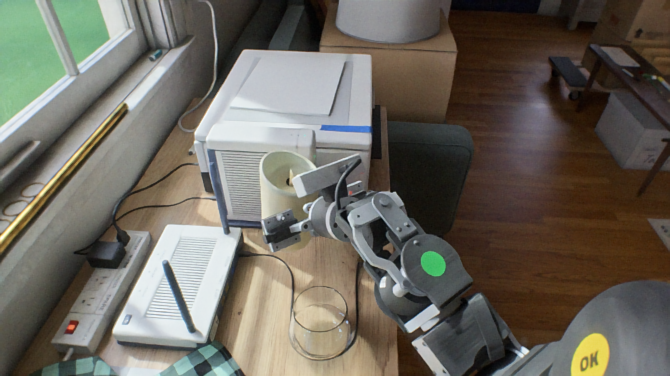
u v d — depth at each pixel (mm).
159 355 648
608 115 2427
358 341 671
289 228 545
